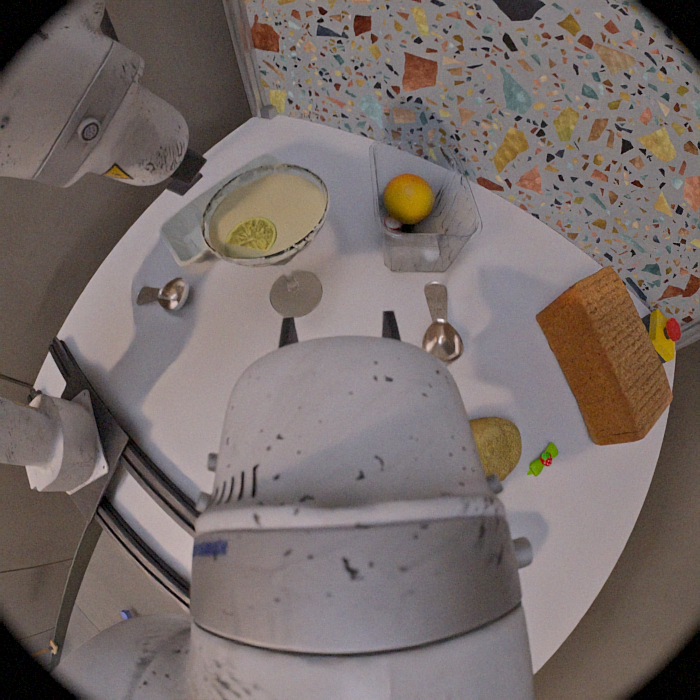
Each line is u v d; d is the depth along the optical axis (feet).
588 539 0.968
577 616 0.815
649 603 0.558
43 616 1.382
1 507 1.101
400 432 0.213
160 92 1.259
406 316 1.319
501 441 0.985
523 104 0.952
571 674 0.587
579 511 1.022
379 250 1.422
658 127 0.531
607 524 0.978
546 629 0.819
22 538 1.353
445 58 0.945
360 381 0.241
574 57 0.566
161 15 0.735
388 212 1.369
